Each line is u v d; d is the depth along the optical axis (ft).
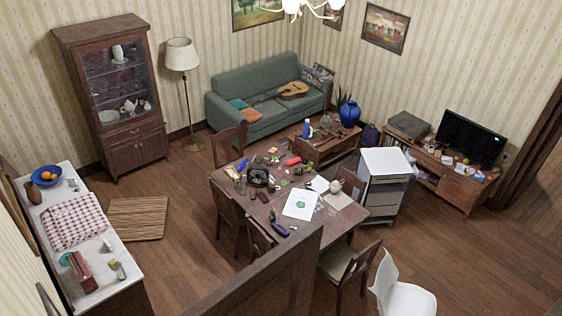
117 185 15.647
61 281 8.783
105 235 10.082
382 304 10.601
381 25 15.921
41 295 5.631
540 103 12.519
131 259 9.558
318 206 11.833
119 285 9.002
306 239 4.617
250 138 17.286
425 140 15.558
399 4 14.948
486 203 15.533
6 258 4.497
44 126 13.783
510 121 13.492
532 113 12.830
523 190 16.491
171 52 14.348
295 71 19.944
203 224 14.293
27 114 13.195
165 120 17.090
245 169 12.992
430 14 14.153
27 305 4.265
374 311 11.951
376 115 18.178
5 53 11.849
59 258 9.488
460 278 12.999
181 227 14.140
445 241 14.184
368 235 14.240
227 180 12.543
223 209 12.862
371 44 16.740
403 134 15.455
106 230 10.208
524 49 12.241
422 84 15.598
